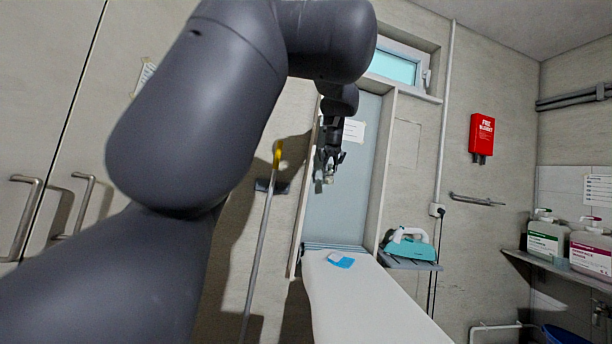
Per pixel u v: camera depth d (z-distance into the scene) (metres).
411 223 0.895
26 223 0.282
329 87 0.352
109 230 0.087
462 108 1.028
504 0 0.899
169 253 0.089
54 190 0.336
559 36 1.034
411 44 1.043
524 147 1.137
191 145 0.085
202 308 0.653
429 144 0.954
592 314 0.800
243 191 0.712
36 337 0.053
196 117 0.085
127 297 0.068
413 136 0.931
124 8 0.399
